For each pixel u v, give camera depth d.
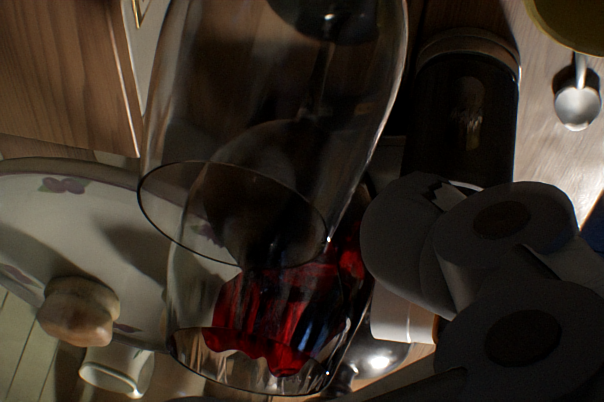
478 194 0.110
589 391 0.061
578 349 0.065
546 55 0.468
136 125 0.423
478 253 0.099
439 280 0.108
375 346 0.750
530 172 0.563
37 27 0.365
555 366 0.064
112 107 0.406
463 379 0.067
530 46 0.465
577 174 0.553
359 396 0.074
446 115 0.430
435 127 0.429
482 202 0.108
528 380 0.064
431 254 0.109
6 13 0.361
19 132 0.444
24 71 0.396
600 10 0.355
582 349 0.064
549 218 0.099
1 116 0.434
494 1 0.443
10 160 0.497
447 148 0.417
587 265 0.093
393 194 0.120
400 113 0.518
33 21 0.362
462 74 0.443
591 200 0.574
